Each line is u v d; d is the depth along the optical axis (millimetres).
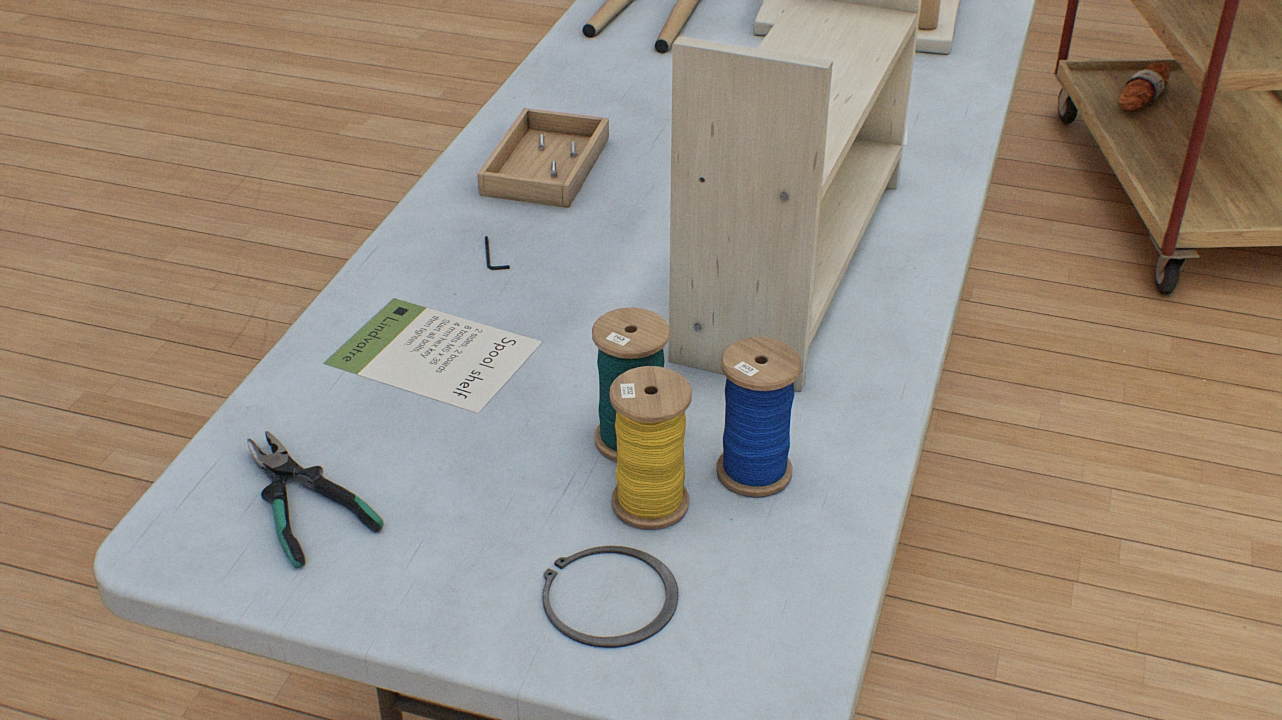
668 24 2379
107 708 2222
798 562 1433
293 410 1624
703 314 1634
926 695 2238
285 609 1385
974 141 2113
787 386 1442
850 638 1354
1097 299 3086
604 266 1854
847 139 1584
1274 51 2891
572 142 2094
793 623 1369
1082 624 2354
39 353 2942
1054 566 2458
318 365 1689
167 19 4231
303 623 1370
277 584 1411
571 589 1405
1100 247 3248
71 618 2369
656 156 2080
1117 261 3203
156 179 3497
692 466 1547
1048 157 3573
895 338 1729
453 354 1705
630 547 1450
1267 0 3088
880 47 1768
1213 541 2505
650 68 2306
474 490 1518
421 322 1756
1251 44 2916
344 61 4008
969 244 1896
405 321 1758
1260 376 2873
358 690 2248
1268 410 2788
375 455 1562
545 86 2256
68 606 2390
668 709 1288
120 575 1421
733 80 1451
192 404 2810
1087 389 2841
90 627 2353
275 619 1374
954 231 1918
